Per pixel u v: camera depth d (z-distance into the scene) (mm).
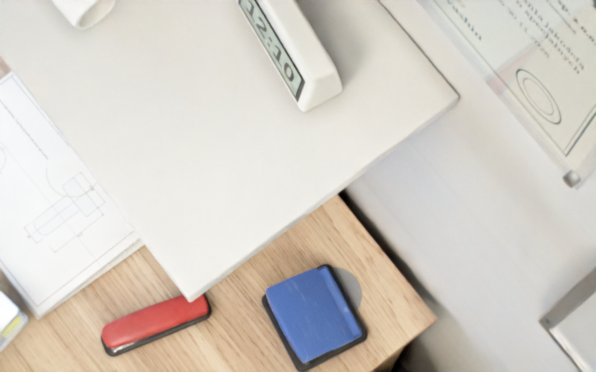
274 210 1253
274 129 1271
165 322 1859
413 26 1269
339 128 1271
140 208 1253
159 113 1275
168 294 1923
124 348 1897
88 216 1941
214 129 1271
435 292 1926
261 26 1255
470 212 1508
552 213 1271
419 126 1273
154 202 1255
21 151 1963
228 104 1277
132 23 1295
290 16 1221
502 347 1790
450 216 1592
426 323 1914
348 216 1950
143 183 1259
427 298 1999
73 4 1256
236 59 1287
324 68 1209
